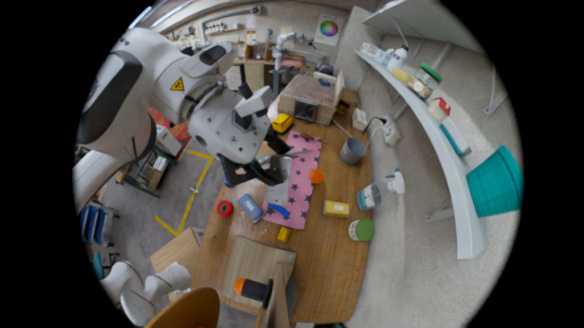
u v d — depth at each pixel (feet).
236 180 0.482
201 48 4.729
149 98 0.195
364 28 1.559
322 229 1.431
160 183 3.712
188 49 4.104
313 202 1.569
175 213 3.412
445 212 0.550
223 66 0.353
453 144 0.337
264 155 1.765
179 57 0.190
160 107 0.243
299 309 0.930
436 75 0.394
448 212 0.520
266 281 1.020
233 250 1.114
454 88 0.414
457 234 0.177
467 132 0.385
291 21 3.620
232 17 3.046
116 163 0.196
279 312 0.295
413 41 0.730
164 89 0.206
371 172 1.937
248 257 1.113
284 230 1.263
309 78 2.412
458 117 0.457
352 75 3.085
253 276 1.022
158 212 3.170
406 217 1.022
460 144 0.292
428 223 0.710
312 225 1.438
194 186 4.079
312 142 1.983
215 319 0.248
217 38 4.289
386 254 1.090
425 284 0.440
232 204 1.396
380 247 1.246
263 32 4.332
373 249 1.358
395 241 1.048
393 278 0.805
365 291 1.058
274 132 0.717
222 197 1.408
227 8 2.349
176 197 3.691
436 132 0.353
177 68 0.200
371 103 2.463
